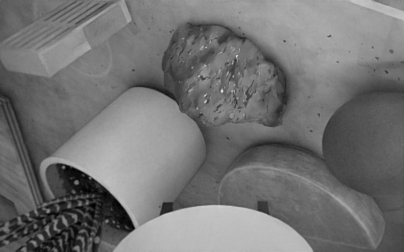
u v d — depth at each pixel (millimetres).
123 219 398
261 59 325
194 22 350
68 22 357
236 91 325
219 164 438
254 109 326
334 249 420
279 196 366
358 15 278
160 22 369
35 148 625
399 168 254
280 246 148
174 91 340
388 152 253
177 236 147
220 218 155
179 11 351
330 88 320
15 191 692
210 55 328
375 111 264
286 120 360
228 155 423
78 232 357
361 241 347
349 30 287
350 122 268
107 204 386
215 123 334
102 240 407
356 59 296
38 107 556
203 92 326
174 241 145
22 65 339
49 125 568
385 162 255
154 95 406
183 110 335
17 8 458
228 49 324
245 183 379
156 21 371
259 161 364
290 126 361
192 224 152
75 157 354
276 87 328
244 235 147
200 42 332
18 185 672
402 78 288
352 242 352
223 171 441
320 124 344
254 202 386
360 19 279
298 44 312
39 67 329
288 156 357
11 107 578
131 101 401
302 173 345
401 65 283
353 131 264
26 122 594
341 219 345
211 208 162
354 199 342
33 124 588
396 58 282
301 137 362
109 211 392
